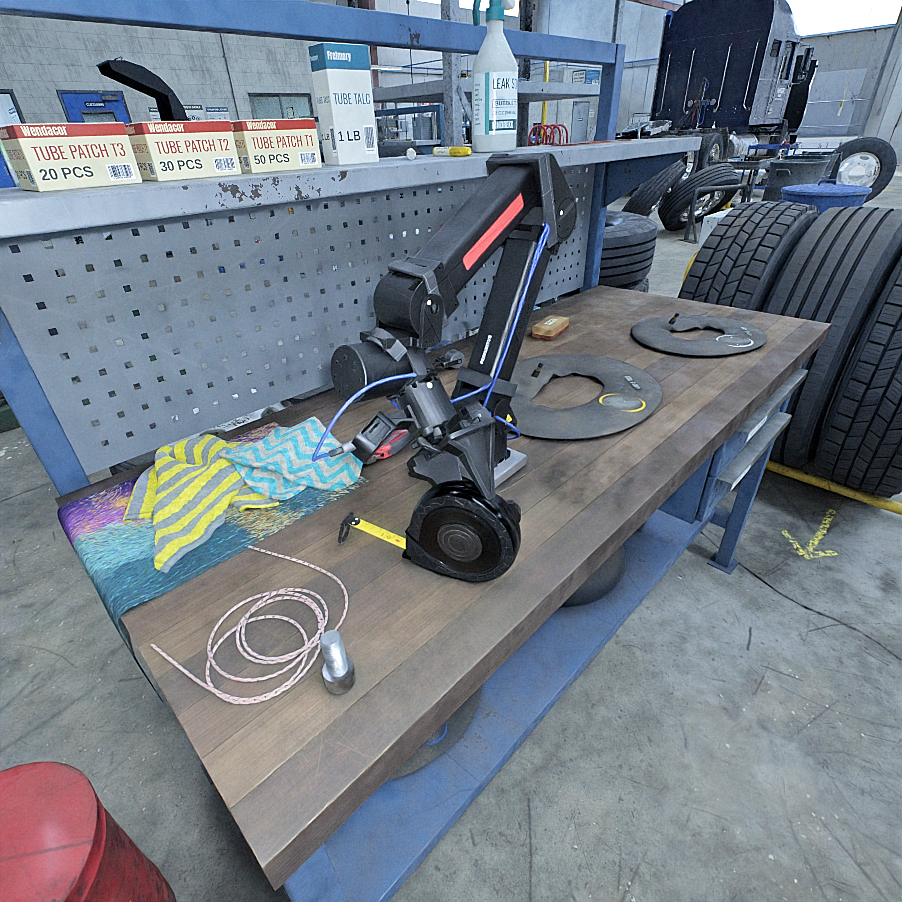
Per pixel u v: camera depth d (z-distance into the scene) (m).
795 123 14.476
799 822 1.115
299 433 0.830
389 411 0.989
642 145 1.148
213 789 1.221
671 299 1.542
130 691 1.450
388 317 0.561
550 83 1.673
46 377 0.753
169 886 1.048
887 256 1.616
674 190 6.619
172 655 0.535
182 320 0.858
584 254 1.646
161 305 4.978
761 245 1.811
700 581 1.711
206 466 0.805
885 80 14.626
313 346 1.055
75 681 1.485
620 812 1.145
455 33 0.999
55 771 0.852
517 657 1.243
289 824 0.398
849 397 1.647
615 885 1.036
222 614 0.579
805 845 1.080
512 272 0.677
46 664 1.538
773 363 1.109
